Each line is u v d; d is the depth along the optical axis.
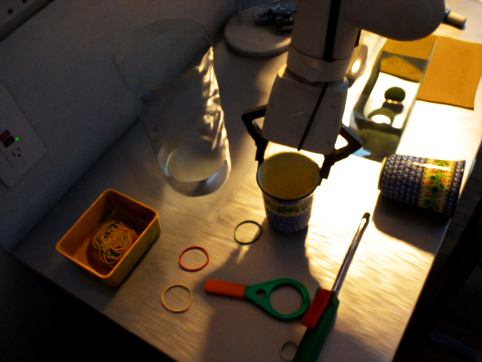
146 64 0.886
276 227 0.709
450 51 0.933
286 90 0.578
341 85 0.569
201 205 0.779
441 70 0.905
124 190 0.817
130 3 0.791
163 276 0.708
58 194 0.813
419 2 0.459
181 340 0.645
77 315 0.970
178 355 0.633
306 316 0.597
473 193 1.765
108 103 0.836
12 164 0.697
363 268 0.679
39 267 0.742
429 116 0.840
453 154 0.783
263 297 0.659
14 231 0.756
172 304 0.679
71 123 0.777
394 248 0.692
